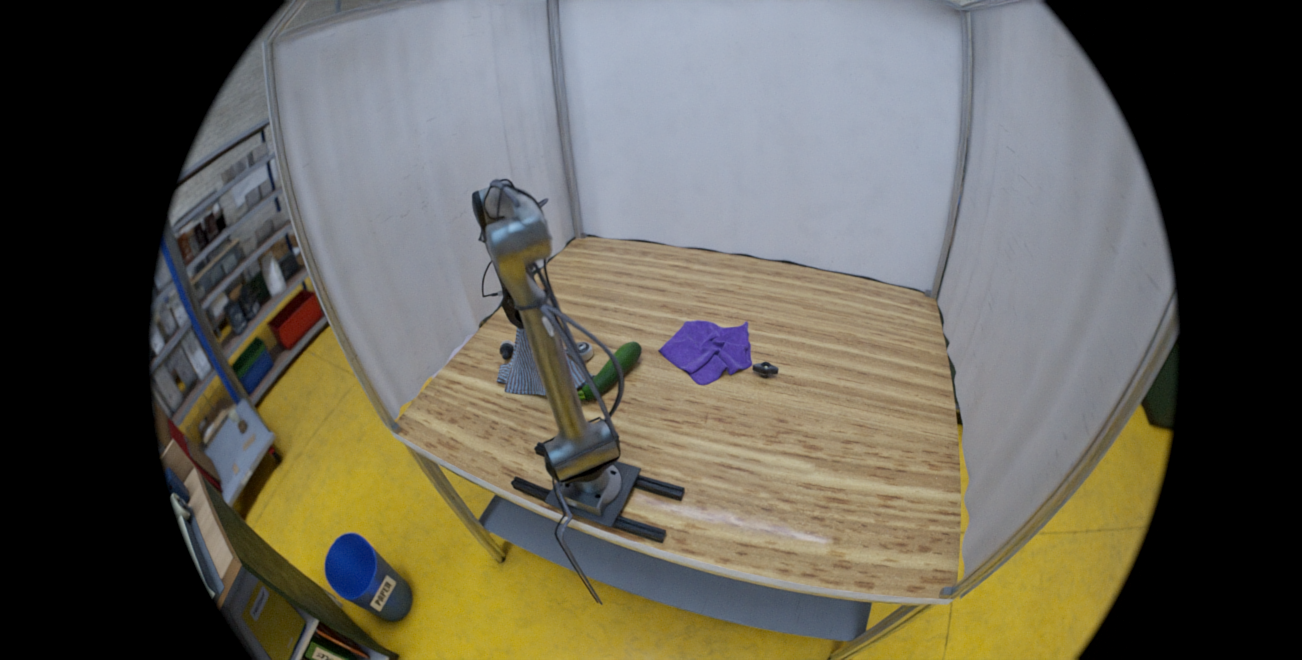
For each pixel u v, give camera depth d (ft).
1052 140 1.290
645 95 3.908
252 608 1.906
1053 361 1.440
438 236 3.235
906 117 3.068
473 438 2.952
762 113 3.643
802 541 2.254
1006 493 1.660
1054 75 1.039
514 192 1.762
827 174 3.789
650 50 3.543
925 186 3.424
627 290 4.280
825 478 2.568
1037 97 1.341
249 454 4.715
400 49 2.095
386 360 2.945
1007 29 1.396
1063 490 1.011
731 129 3.870
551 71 3.893
